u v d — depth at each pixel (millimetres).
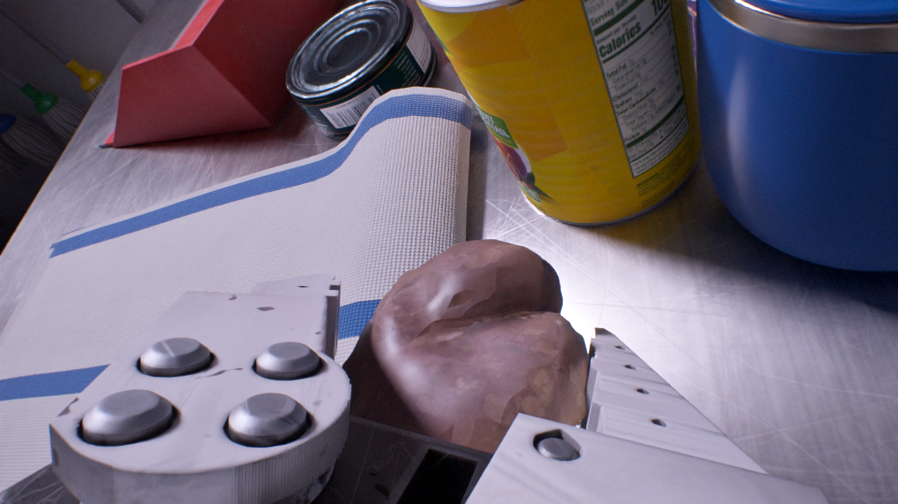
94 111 532
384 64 280
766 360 158
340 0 408
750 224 158
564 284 201
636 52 149
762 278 171
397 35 283
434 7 146
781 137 122
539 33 139
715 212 189
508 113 169
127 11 1397
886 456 135
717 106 136
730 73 123
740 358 161
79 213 422
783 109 116
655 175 188
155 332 55
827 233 137
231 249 292
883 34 92
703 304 175
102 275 339
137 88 365
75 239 385
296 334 58
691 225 191
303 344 52
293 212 286
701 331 170
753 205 148
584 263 202
